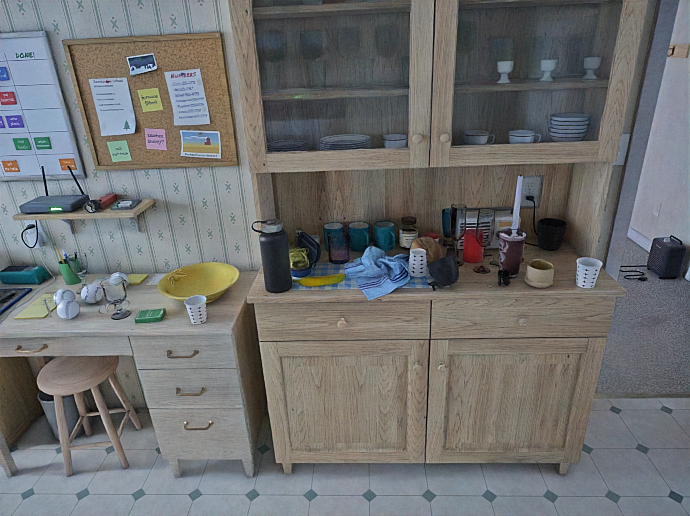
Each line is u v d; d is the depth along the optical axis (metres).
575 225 1.726
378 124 1.698
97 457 2.033
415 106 1.418
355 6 1.342
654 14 1.529
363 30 1.574
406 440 1.774
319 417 1.734
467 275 1.585
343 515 1.732
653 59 1.575
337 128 1.710
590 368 1.596
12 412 2.116
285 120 1.705
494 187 1.778
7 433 2.084
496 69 1.607
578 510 1.710
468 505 1.747
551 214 1.813
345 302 1.526
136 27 1.605
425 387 1.657
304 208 1.842
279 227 1.452
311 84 1.651
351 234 1.785
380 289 1.515
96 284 1.913
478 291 1.480
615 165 1.735
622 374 2.385
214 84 1.664
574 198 1.729
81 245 1.958
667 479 1.813
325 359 1.631
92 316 1.678
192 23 1.594
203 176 1.814
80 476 1.944
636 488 1.783
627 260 3.589
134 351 1.635
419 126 1.442
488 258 1.702
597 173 1.553
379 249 1.701
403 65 1.614
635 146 1.695
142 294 1.818
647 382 2.323
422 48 1.352
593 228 1.589
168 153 1.774
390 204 1.822
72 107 1.725
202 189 1.836
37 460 2.032
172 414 1.748
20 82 1.688
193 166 1.785
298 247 1.692
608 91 1.383
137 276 1.948
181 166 1.786
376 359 1.622
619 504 1.725
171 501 1.817
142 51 1.629
